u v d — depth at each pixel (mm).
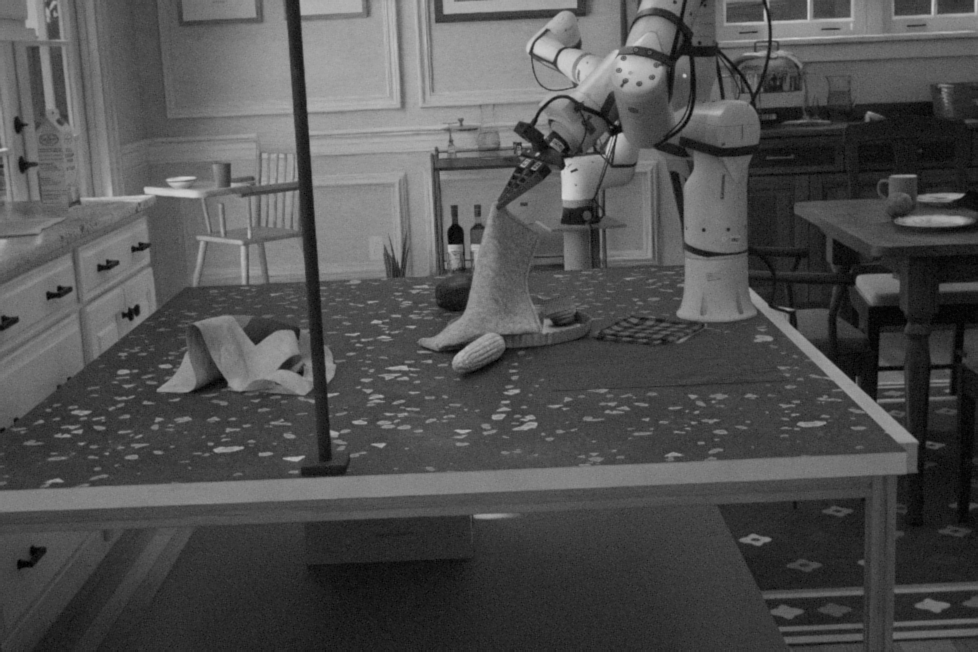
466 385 2235
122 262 3575
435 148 6139
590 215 5133
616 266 6312
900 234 3520
